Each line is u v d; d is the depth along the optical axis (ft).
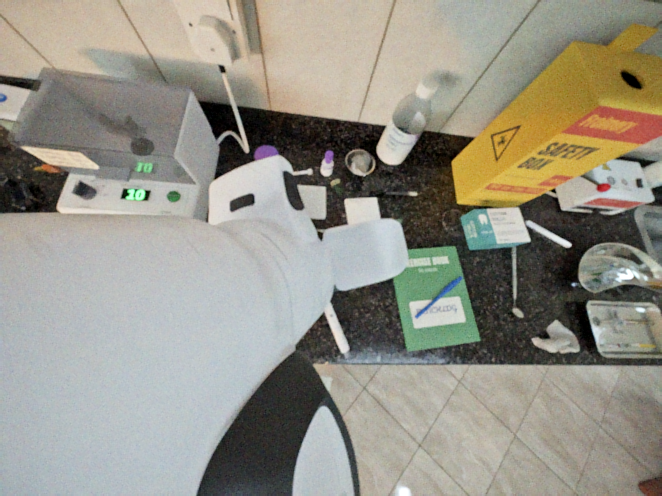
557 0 1.012
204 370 0.176
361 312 1.494
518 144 1.321
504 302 1.646
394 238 0.615
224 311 0.205
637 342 1.681
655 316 1.716
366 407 3.901
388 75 1.354
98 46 1.250
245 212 0.488
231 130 1.753
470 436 3.984
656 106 1.007
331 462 0.260
